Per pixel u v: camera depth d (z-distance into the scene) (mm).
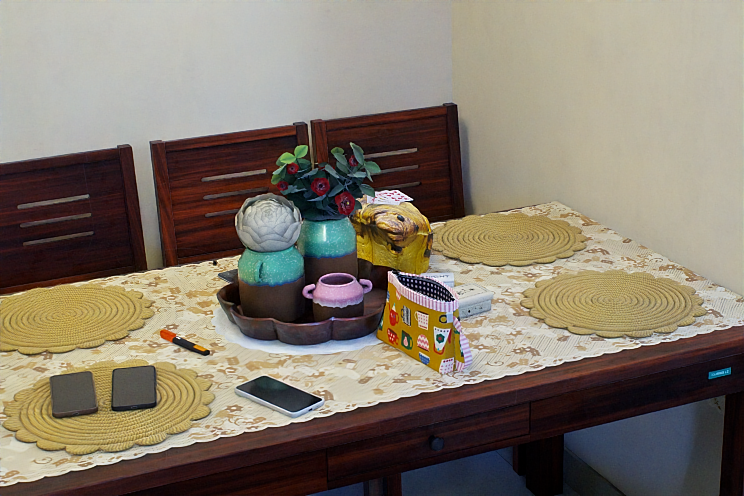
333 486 2265
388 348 2499
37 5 3276
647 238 3010
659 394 2491
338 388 2345
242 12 3486
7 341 2563
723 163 2715
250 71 3542
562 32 3203
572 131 3233
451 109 3653
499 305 2681
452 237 3053
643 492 3197
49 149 3392
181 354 2501
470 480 3552
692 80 2766
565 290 2723
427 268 2860
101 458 2129
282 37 3550
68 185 3306
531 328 2568
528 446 3457
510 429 2376
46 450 2156
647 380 2470
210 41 3475
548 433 2414
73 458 2132
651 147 2939
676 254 2917
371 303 2687
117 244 3381
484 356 2454
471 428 2342
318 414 2252
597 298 2683
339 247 2653
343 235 2656
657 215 2960
